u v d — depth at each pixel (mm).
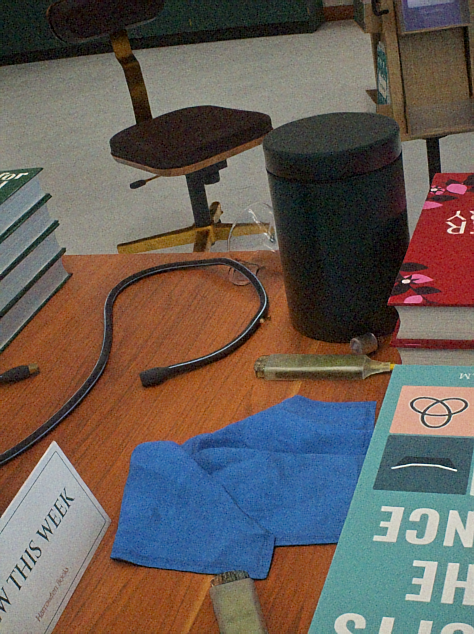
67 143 4277
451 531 417
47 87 5523
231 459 607
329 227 704
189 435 672
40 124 4704
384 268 727
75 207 3445
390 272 732
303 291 747
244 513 565
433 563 401
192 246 2927
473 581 387
